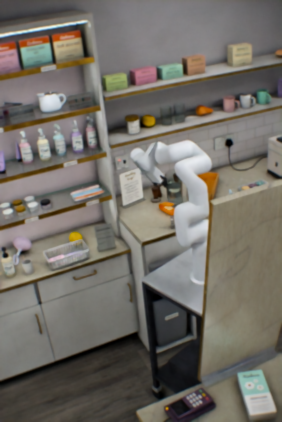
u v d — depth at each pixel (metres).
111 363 3.122
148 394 2.878
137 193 3.069
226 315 1.782
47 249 2.971
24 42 2.398
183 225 2.155
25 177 2.873
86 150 2.962
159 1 2.762
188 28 2.907
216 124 3.267
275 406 1.835
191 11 2.867
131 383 2.964
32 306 2.810
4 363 2.899
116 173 3.114
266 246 1.656
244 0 2.976
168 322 3.083
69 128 2.857
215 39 3.011
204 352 1.858
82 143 2.773
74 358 3.186
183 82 2.787
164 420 1.828
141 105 3.000
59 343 3.007
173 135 3.167
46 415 2.799
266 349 2.054
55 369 3.113
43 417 2.788
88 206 3.132
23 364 2.962
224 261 1.603
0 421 2.781
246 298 1.776
